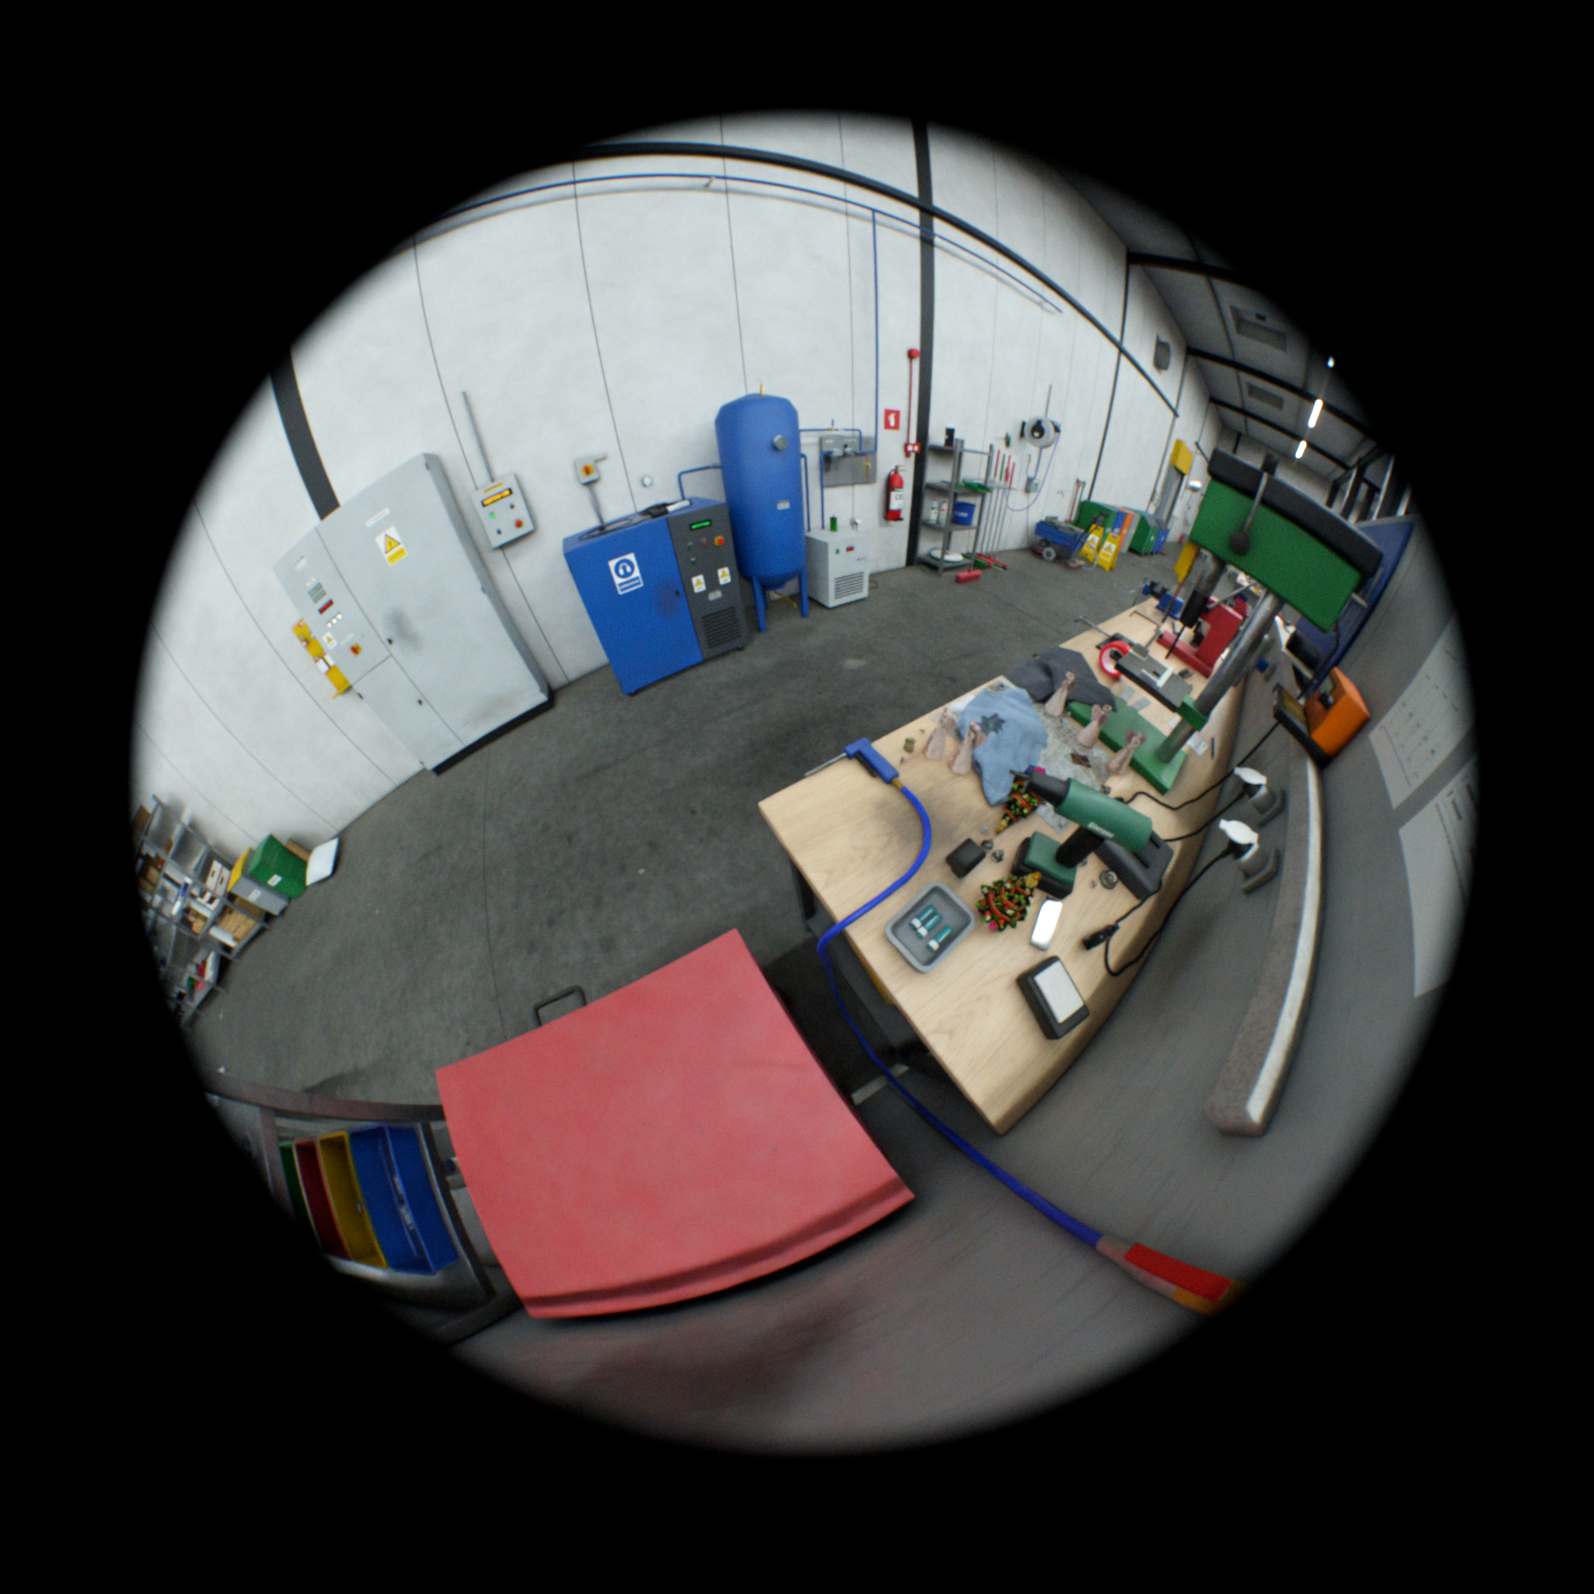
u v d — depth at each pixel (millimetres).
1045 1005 402
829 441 2246
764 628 2792
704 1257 224
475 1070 355
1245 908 271
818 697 2240
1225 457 219
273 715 946
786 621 2896
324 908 1313
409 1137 252
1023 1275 97
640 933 1386
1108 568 4145
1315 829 178
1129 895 516
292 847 1294
